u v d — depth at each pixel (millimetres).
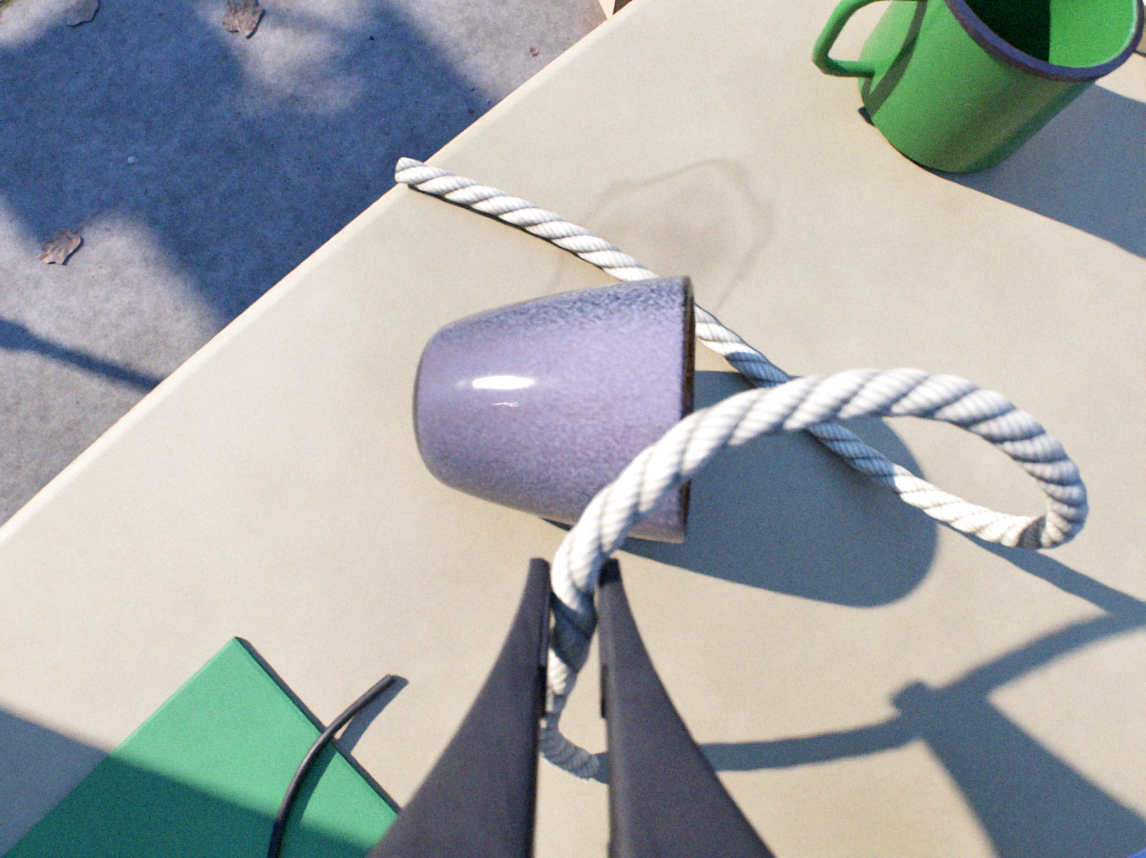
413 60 1119
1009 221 328
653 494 155
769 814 270
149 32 1094
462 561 279
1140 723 288
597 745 270
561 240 297
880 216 322
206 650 265
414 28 1130
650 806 117
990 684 286
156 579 268
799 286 312
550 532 284
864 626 287
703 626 282
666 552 286
